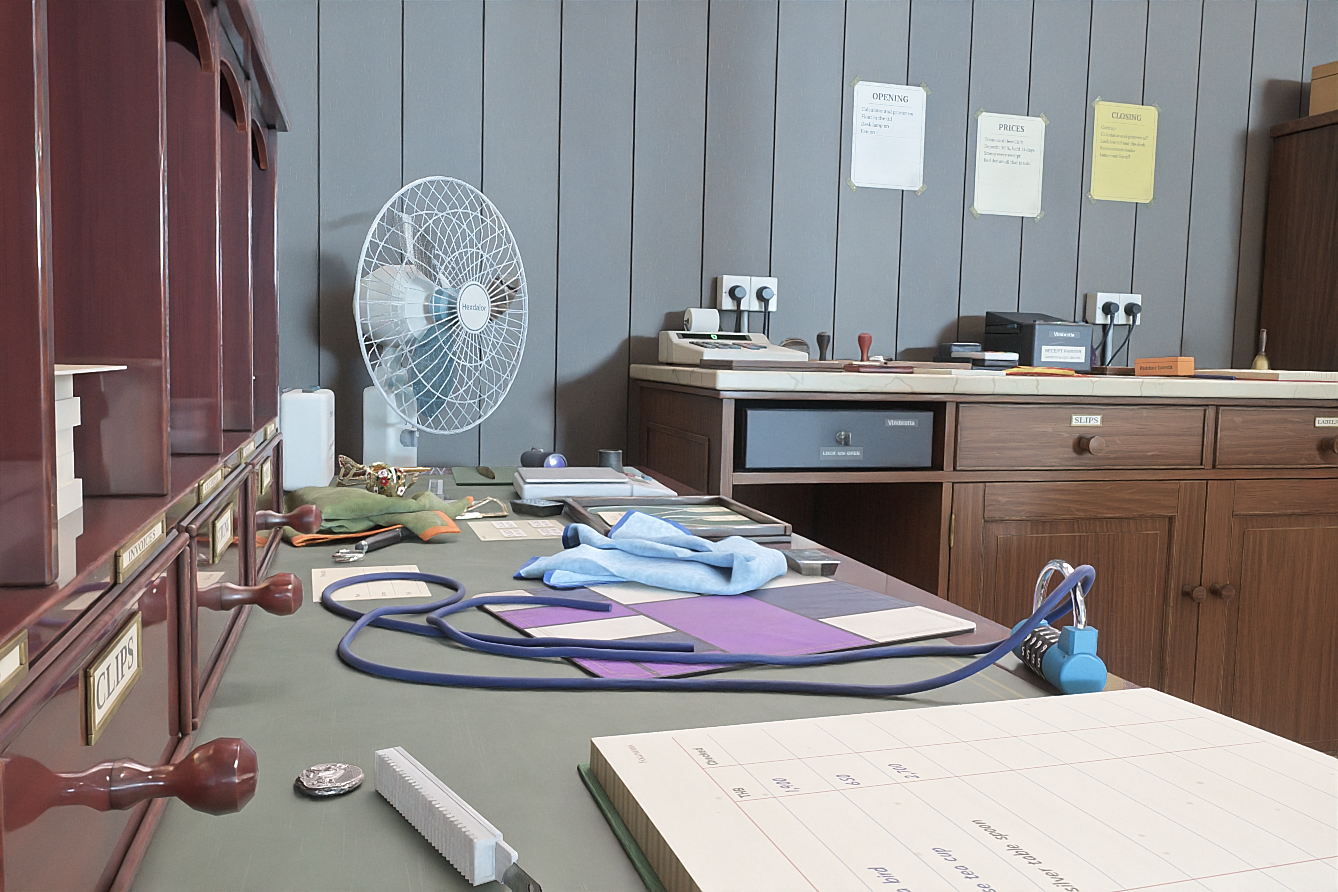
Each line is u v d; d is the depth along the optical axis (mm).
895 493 1943
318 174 2009
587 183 2143
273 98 743
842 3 2259
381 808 388
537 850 359
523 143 2102
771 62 2227
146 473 403
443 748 447
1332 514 2025
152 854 349
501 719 484
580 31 2114
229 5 539
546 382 2155
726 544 854
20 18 244
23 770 221
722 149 2214
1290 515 1998
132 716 325
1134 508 1892
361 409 2061
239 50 622
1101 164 2463
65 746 252
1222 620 1966
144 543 339
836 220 2297
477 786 409
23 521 252
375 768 404
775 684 532
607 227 2162
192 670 424
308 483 1170
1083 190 2457
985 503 1809
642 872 340
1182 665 1950
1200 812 358
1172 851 329
